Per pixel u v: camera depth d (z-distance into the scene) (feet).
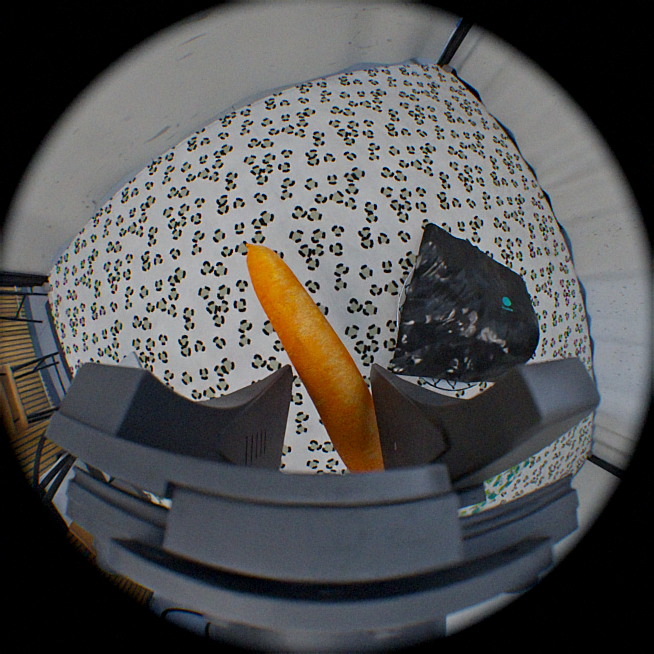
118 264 1.107
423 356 1.055
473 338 1.001
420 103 1.137
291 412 1.205
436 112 1.146
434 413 0.189
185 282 1.140
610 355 1.117
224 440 0.175
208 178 1.111
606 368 1.158
